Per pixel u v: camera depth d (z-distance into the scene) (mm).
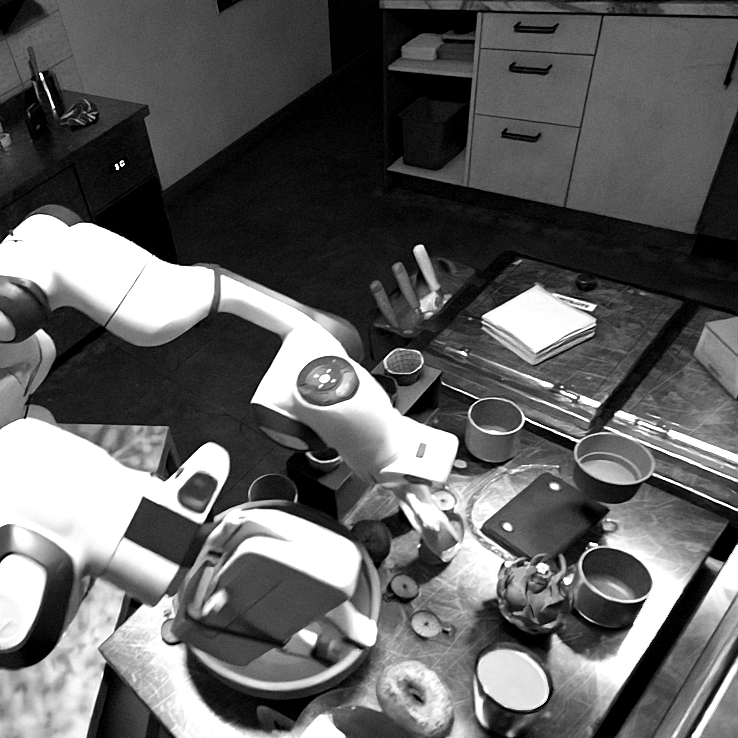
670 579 900
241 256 3234
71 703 1063
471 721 845
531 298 1238
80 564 483
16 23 2816
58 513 476
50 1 2871
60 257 796
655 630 862
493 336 1250
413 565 1010
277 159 3826
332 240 3126
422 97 3093
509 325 1208
